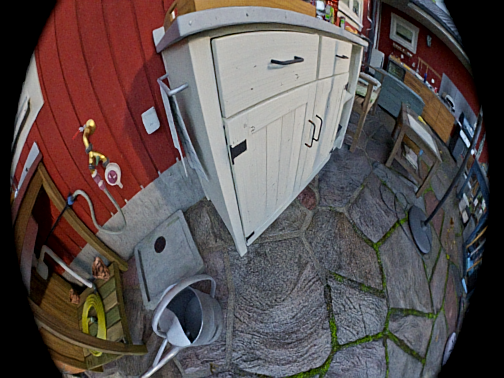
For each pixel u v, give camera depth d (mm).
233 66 259
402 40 1610
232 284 723
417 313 323
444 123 1094
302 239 833
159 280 692
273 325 584
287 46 311
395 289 506
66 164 292
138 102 500
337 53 469
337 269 691
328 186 1028
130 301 619
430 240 518
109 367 282
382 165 1099
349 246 752
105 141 446
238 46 241
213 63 257
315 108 548
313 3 321
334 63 490
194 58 216
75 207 386
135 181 651
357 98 1060
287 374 430
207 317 455
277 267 754
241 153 392
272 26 274
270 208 711
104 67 305
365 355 368
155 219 857
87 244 498
